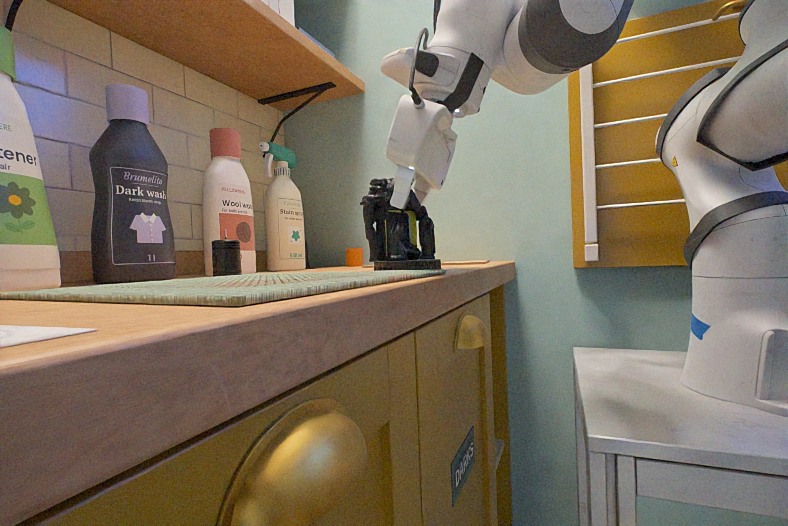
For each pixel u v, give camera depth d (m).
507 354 0.925
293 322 0.191
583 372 0.598
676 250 0.771
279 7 0.805
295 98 1.067
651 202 0.768
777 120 0.407
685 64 0.756
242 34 0.757
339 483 0.183
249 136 1.032
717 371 0.479
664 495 0.376
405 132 0.432
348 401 0.245
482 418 0.610
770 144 0.433
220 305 0.192
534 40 0.416
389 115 1.024
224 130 0.659
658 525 0.814
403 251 0.493
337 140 1.088
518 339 0.913
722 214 0.474
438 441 0.397
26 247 0.393
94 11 0.672
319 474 0.175
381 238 0.504
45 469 0.101
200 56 0.831
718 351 0.481
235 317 0.161
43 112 0.630
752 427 0.398
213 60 0.850
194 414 0.141
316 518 0.169
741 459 0.352
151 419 0.126
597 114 0.818
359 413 0.257
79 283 0.595
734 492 0.356
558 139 0.866
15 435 0.096
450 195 0.966
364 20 1.043
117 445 0.117
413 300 0.333
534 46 0.420
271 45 0.800
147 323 0.148
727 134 0.463
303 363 0.197
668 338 0.797
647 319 0.810
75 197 0.667
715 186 0.505
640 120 0.770
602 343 0.844
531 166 0.890
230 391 0.155
